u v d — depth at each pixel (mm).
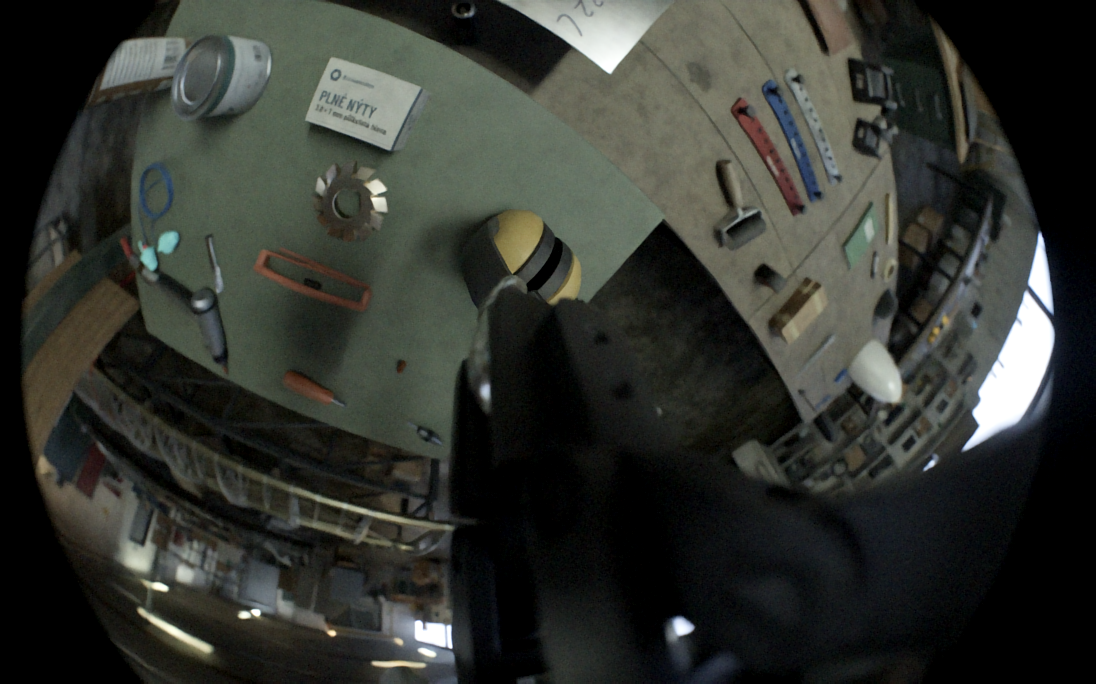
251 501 1267
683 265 1484
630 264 1448
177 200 160
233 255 238
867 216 487
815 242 560
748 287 639
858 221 512
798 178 443
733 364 2154
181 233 188
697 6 224
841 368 1073
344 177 217
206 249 218
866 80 194
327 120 158
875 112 271
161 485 1245
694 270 1513
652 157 425
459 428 59
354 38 137
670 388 2211
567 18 178
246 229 226
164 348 874
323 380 395
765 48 256
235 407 1709
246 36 82
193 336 286
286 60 126
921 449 1648
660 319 1721
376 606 6742
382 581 9314
